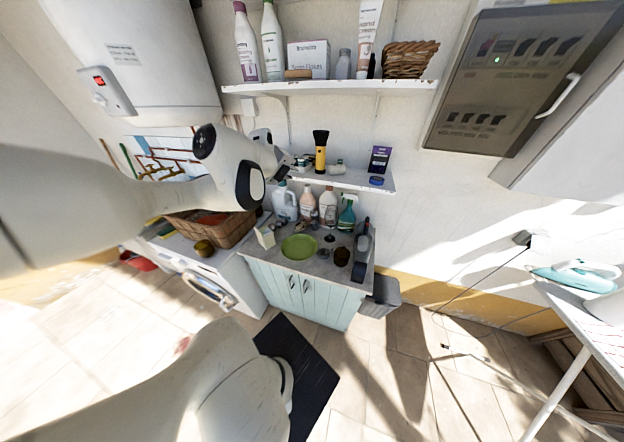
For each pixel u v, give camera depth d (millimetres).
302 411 414
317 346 1132
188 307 1328
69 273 1371
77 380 921
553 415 838
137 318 1235
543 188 457
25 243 93
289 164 464
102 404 127
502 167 536
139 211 159
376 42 470
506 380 965
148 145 1135
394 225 907
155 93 465
